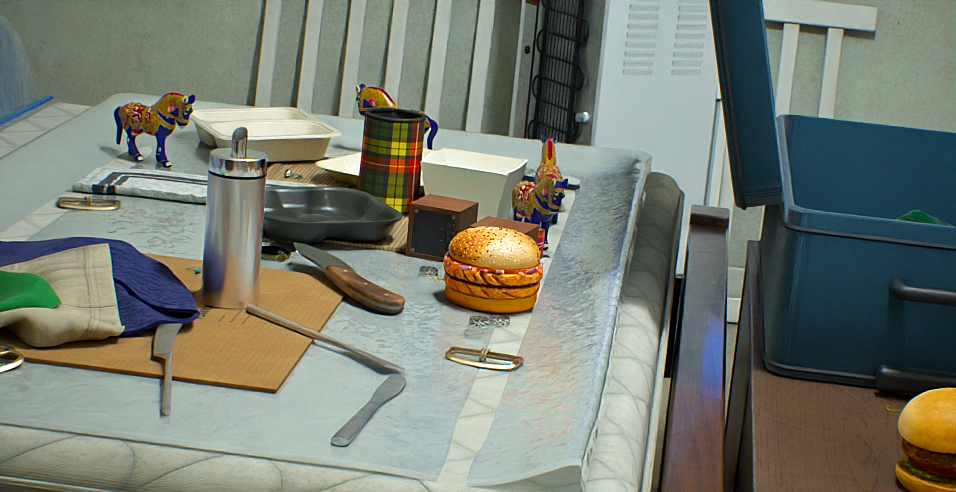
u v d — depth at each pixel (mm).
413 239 2483
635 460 1933
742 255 4504
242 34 4523
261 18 4511
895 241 2311
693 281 2854
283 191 2610
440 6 4421
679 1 3882
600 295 2407
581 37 3899
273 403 1925
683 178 3988
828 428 2200
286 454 1797
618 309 2355
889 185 2933
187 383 1958
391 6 4471
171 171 2823
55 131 3004
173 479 1758
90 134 3007
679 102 3939
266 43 4458
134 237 2463
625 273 2517
